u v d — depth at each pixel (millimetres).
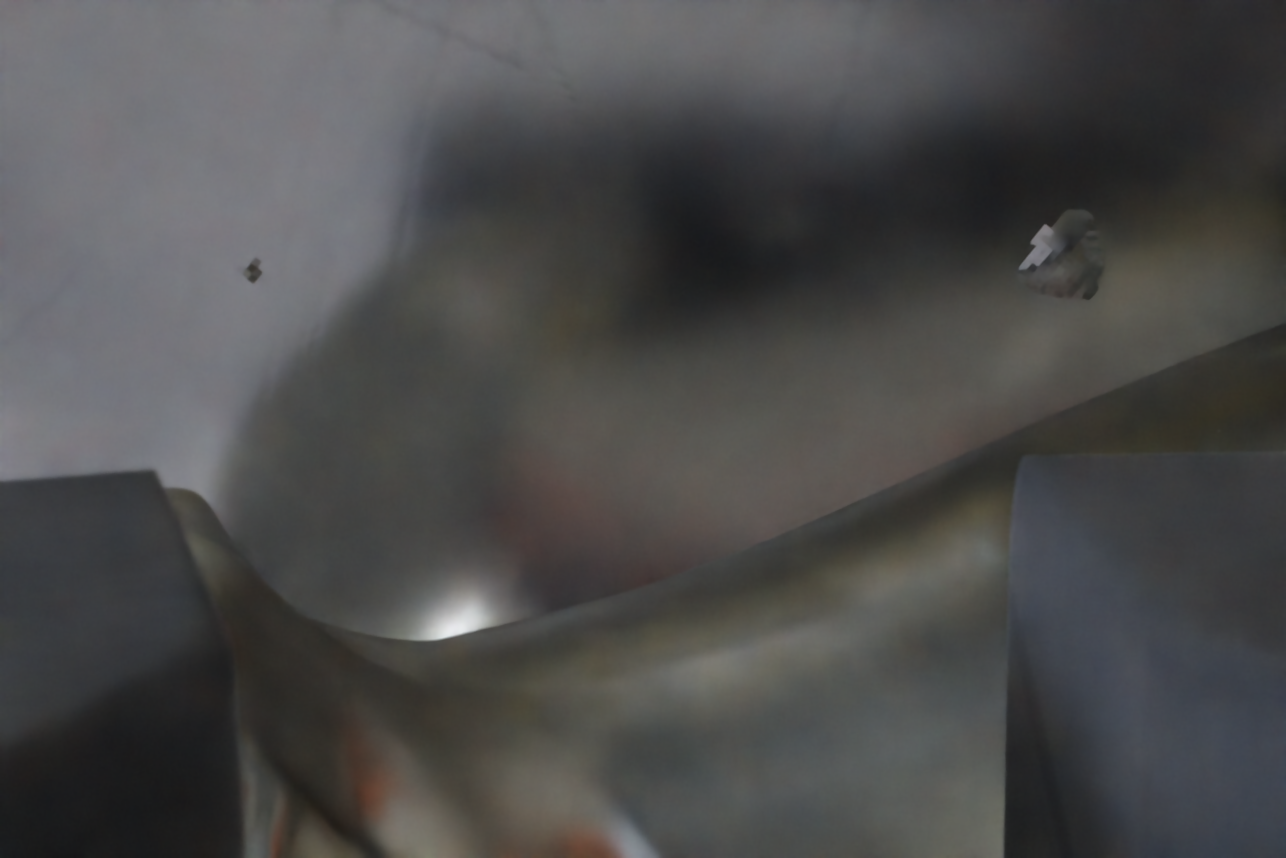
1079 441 123
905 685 109
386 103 165
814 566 117
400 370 167
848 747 107
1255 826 58
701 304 168
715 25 166
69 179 165
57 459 167
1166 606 62
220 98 165
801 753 106
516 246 167
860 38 166
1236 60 167
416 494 168
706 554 169
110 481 79
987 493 120
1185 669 59
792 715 108
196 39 165
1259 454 83
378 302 167
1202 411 123
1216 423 121
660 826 103
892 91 166
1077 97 167
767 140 166
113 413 167
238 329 167
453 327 167
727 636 112
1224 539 69
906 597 113
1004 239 168
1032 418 169
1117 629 65
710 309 168
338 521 168
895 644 111
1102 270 168
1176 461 81
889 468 169
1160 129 167
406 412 168
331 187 166
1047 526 78
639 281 167
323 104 165
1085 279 168
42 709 53
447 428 168
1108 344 169
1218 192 168
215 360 167
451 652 112
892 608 113
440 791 99
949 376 169
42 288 166
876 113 167
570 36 165
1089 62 167
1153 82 167
